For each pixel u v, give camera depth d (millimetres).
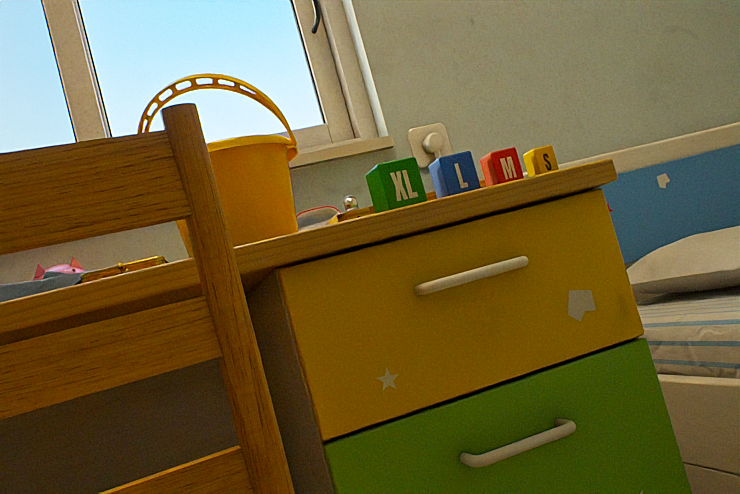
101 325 456
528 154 889
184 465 478
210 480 476
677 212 1512
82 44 1326
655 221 1494
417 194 817
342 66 1451
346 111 1478
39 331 721
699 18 1645
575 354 797
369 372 732
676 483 809
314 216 1212
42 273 1045
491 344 772
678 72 1607
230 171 797
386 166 810
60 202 449
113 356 456
